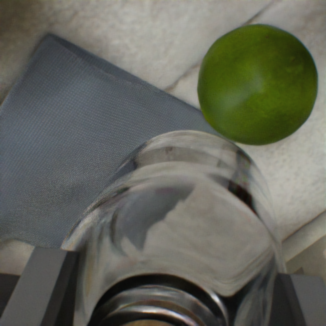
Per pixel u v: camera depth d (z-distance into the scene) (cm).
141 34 49.3
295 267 59.9
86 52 49.3
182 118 52.4
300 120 46.6
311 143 55.5
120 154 52.1
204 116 48.8
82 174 51.9
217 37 50.1
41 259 11.7
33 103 48.9
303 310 10.9
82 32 48.7
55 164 50.4
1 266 58.1
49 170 50.6
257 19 49.9
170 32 49.5
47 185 51.5
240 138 47.3
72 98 48.6
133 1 48.0
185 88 51.9
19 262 58.1
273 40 45.3
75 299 12.5
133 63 50.3
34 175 50.5
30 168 50.3
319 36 51.0
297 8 49.7
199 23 49.4
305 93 45.6
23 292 10.5
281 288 11.8
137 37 49.4
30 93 48.8
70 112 48.9
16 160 50.1
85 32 48.8
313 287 11.8
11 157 50.1
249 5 49.2
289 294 11.4
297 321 10.6
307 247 60.3
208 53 47.4
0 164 50.4
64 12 47.8
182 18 49.0
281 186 57.2
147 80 51.2
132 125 51.2
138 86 50.2
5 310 9.9
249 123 45.7
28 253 57.7
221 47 46.2
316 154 56.0
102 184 53.6
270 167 56.2
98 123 49.7
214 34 50.0
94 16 48.3
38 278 11.0
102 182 53.4
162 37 49.6
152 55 50.2
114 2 47.9
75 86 48.4
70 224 55.8
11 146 49.9
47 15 47.8
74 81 48.3
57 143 49.6
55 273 11.2
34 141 49.6
